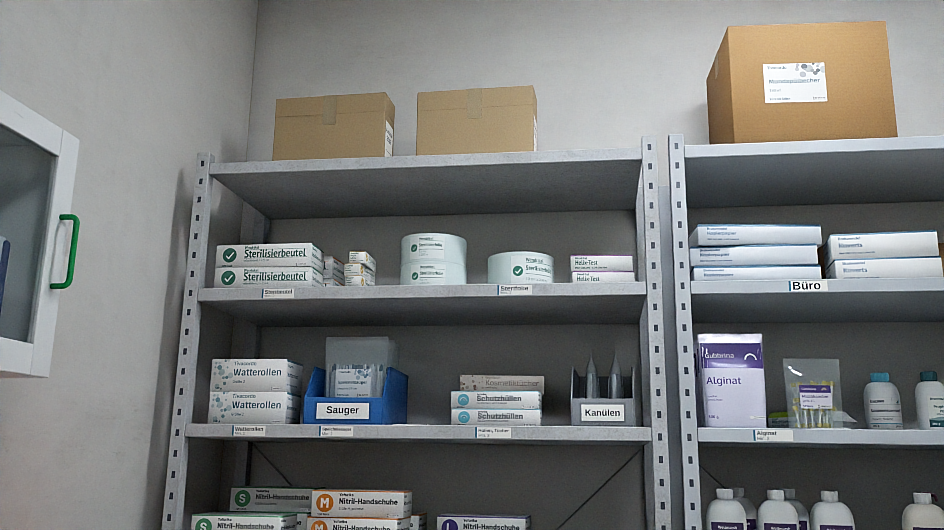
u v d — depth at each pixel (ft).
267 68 9.343
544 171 7.305
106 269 6.478
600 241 8.373
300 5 9.469
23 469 5.513
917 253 6.678
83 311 6.180
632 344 8.097
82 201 6.194
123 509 6.651
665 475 6.380
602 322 8.038
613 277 7.017
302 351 8.538
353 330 8.514
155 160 7.232
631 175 7.374
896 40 8.426
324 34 9.342
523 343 8.245
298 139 8.119
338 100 8.140
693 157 6.931
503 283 7.203
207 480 8.075
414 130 8.927
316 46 9.322
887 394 7.033
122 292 6.690
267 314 7.867
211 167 7.515
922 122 8.203
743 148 6.884
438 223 8.651
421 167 7.251
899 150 6.720
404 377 7.803
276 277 7.328
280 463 8.305
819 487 7.579
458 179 7.541
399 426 6.751
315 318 8.048
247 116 9.173
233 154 8.796
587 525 7.776
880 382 7.108
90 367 6.252
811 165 7.074
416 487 8.069
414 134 8.916
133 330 6.837
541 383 7.577
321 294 7.098
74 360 6.064
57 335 5.879
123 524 6.648
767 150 6.853
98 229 6.385
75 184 6.116
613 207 8.288
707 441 6.403
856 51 7.158
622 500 7.784
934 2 8.462
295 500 7.469
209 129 8.259
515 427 6.622
